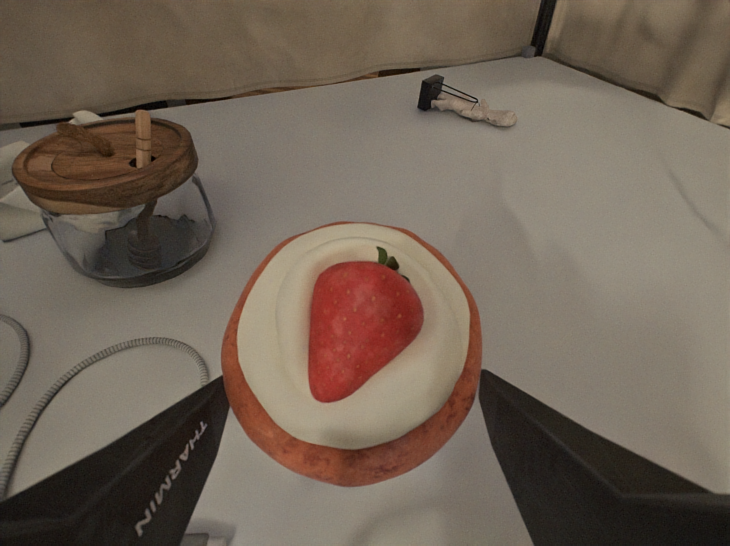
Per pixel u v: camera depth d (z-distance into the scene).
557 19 0.804
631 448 0.245
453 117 0.601
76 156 0.306
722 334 0.310
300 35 0.640
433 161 0.503
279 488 0.227
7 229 0.372
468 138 0.551
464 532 0.212
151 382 0.274
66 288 0.337
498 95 0.668
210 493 0.225
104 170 0.293
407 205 0.432
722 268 0.364
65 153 0.310
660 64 0.656
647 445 0.247
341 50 0.677
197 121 0.580
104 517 0.070
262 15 0.613
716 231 0.404
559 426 0.090
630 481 0.072
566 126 0.582
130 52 0.579
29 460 0.237
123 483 0.074
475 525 0.215
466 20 0.735
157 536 0.085
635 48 0.672
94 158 0.305
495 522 0.216
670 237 0.396
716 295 0.340
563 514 0.084
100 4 0.532
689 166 0.499
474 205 0.433
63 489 0.070
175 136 0.333
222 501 0.222
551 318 0.319
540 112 0.618
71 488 0.070
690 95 0.621
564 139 0.551
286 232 0.396
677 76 0.624
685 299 0.336
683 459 0.241
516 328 0.312
